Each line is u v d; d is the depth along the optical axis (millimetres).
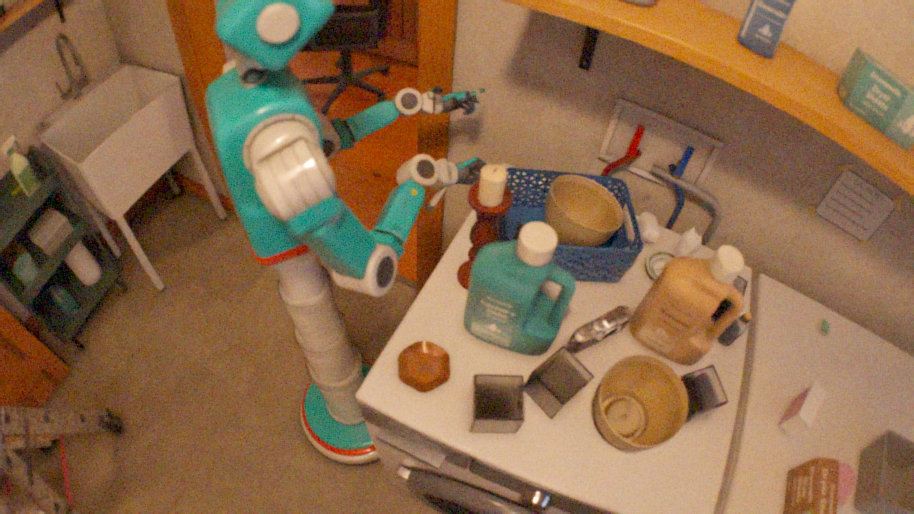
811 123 524
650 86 893
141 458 1492
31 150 1370
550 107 1058
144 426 1576
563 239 908
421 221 1582
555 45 931
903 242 745
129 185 1549
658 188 1073
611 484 695
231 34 447
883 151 480
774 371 822
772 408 771
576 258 874
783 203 904
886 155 475
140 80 1710
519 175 975
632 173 1081
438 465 797
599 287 935
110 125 1732
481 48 1020
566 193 985
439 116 1209
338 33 2411
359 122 920
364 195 2386
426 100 948
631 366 753
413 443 819
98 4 1454
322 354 1098
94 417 1397
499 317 761
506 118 1142
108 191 1450
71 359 1697
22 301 1335
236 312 1940
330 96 2750
